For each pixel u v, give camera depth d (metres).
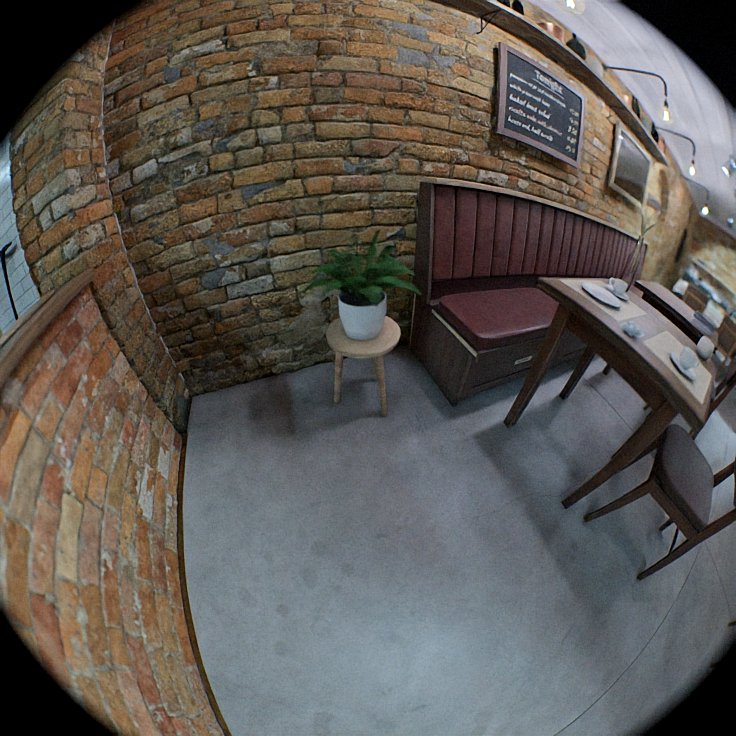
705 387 0.377
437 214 1.026
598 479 0.708
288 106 0.627
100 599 0.229
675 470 0.475
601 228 1.398
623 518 0.781
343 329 1.072
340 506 0.945
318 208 0.989
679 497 0.410
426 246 1.125
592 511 0.847
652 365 0.438
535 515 0.882
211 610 0.575
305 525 0.880
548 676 0.369
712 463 0.807
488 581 0.712
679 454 0.513
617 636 0.383
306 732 0.265
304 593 0.689
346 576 0.747
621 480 0.928
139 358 0.835
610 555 0.674
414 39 0.482
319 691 0.414
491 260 1.278
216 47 0.290
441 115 0.808
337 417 1.265
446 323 1.191
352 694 0.415
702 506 0.348
